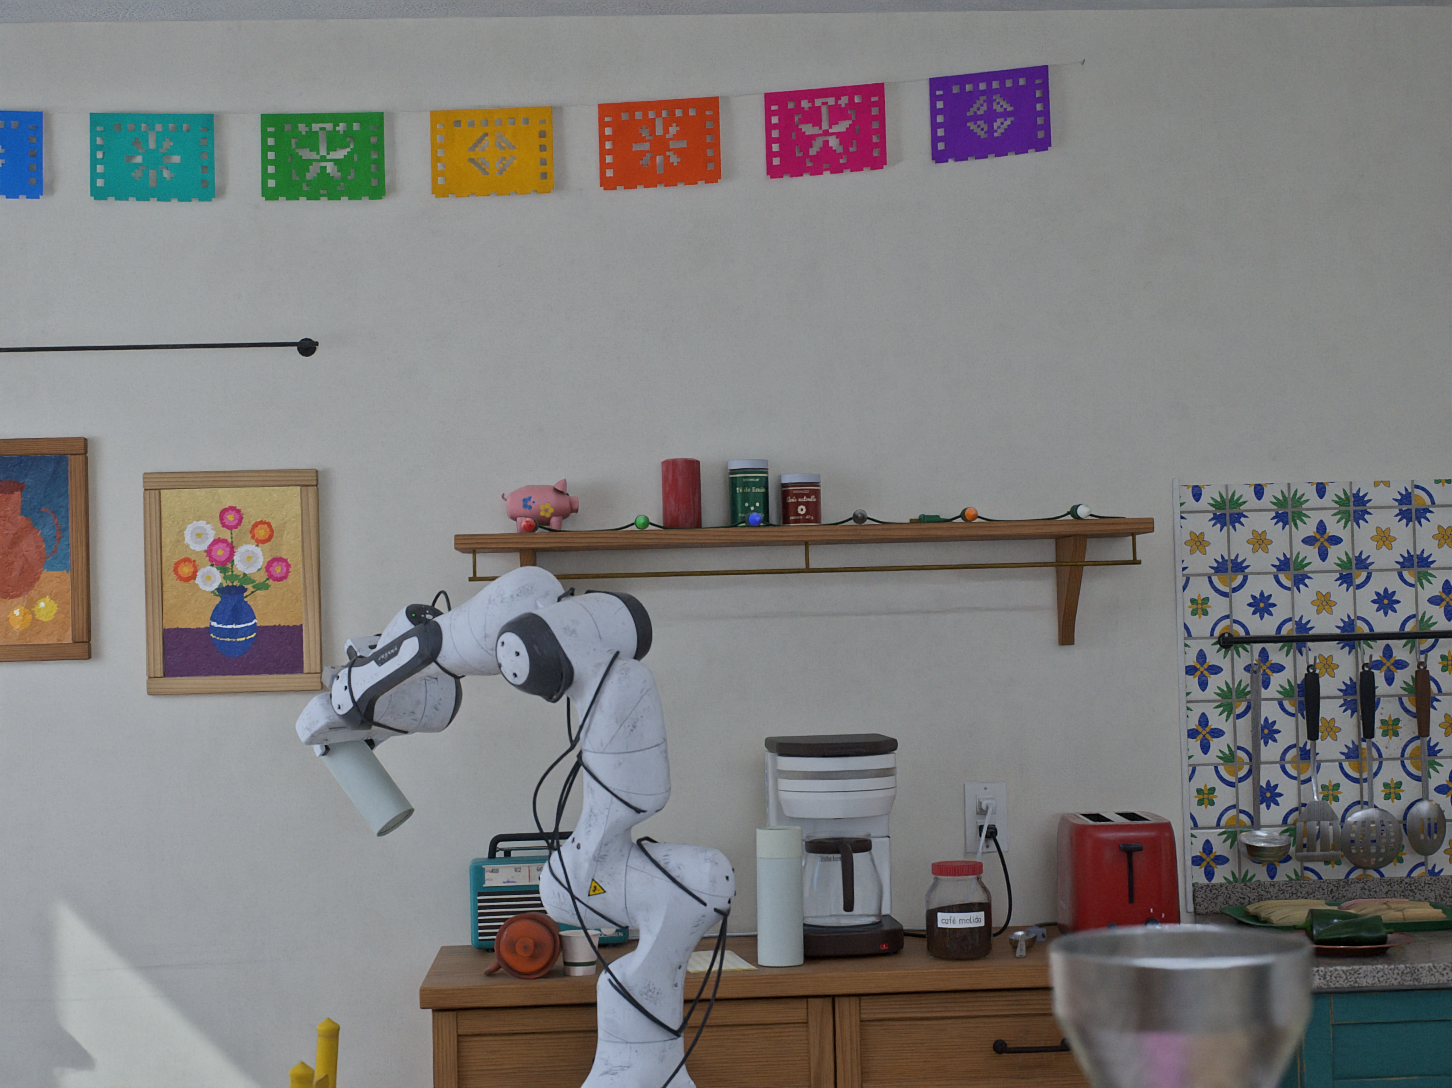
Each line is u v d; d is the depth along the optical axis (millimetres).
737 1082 3428
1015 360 3911
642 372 3875
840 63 3911
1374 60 3962
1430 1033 3317
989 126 3906
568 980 3408
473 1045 3408
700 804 3857
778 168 3883
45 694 3804
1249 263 3938
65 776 3802
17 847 3794
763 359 3887
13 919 3789
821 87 3908
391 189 3862
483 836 3836
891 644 3884
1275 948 1267
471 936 3718
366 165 3847
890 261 3905
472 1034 3404
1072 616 3851
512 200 3873
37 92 3835
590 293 3875
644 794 2974
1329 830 3910
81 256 3830
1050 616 3900
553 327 3870
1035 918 3882
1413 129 3962
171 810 3809
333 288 3852
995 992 3447
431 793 3833
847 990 3413
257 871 3814
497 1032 3405
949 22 3923
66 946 3793
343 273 3853
